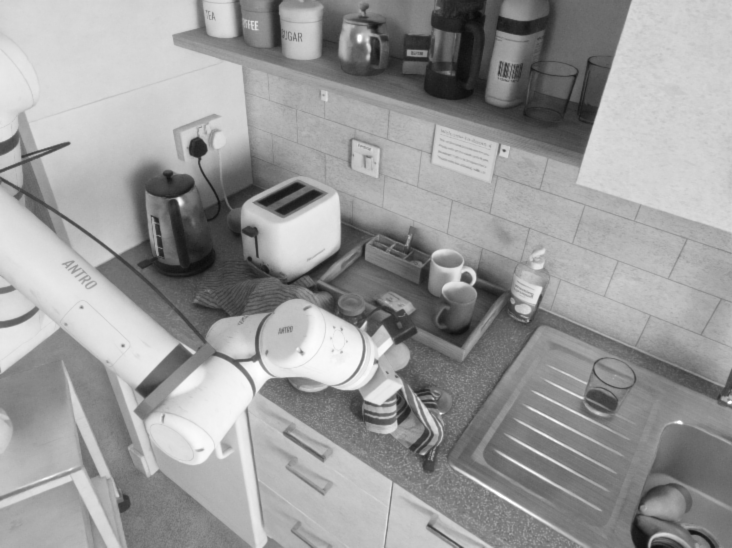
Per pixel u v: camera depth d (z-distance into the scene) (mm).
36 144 1181
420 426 1055
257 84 1560
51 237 737
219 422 741
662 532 973
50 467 1183
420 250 1501
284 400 1109
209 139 1517
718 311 1106
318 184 1419
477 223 1347
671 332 1187
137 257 1459
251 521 1612
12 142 880
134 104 1334
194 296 1344
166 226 1313
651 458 1026
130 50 1272
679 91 706
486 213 1318
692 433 1097
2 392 1335
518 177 1223
